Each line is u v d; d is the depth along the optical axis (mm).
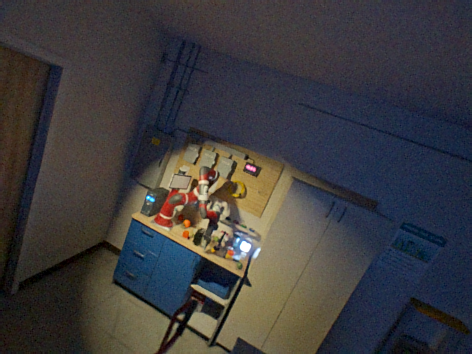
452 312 2076
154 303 2446
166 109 2699
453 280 2051
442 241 2046
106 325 2136
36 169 1804
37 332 1866
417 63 1329
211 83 2514
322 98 2214
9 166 1676
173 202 2283
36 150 1779
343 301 1944
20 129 1638
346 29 1279
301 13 1296
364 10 1093
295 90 2276
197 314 2521
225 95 2482
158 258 2377
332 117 2205
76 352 1836
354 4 1081
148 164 2706
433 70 1334
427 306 2081
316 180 2300
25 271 2116
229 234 2622
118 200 3024
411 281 2145
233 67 2429
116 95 2233
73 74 1743
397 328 2134
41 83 1638
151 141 2665
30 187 1842
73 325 2024
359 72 1697
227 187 2557
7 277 2024
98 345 1947
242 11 1509
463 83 1344
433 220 2051
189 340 2312
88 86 1906
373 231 1828
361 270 1881
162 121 2729
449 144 1966
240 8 1484
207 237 2137
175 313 1195
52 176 1952
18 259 1976
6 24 1267
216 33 2007
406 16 1032
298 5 1240
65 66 1649
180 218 2661
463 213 1984
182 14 1901
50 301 2152
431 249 2076
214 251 2248
